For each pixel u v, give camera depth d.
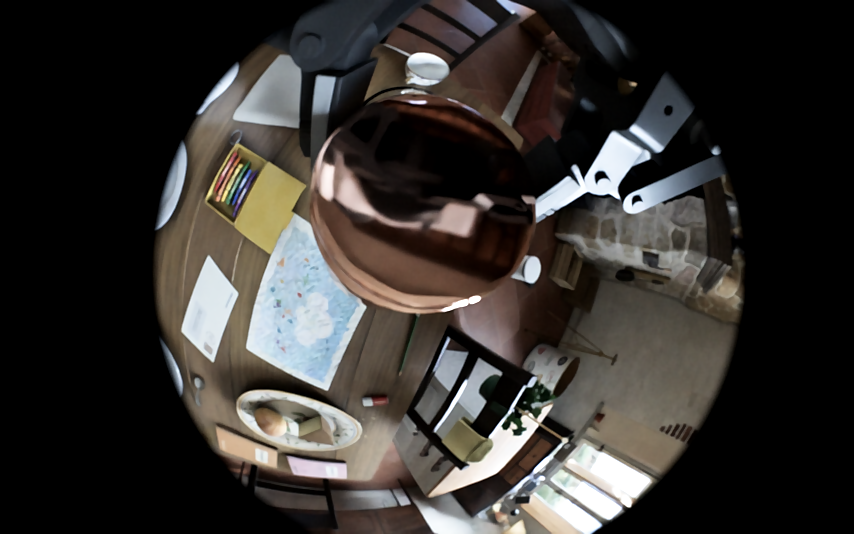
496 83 1.238
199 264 0.156
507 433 0.738
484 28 0.995
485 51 1.096
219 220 0.176
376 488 1.377
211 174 0.140
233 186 0.175
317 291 0.317
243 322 0.232
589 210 1.561
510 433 0.757
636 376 1.282
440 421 0.562
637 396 1.147
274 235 0.243
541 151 0.055
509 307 1.685
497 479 1.444
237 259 0.216
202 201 0.140
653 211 0.965
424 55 0.255
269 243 0.240
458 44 0.961
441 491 0.660
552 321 2.125
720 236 0.343
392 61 0.267
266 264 0.256
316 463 0.312
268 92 0.152
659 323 1.273
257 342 0.251
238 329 0.224
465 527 1.014
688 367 0.744
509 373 0.470
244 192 0.193
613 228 1.306
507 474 1.409
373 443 0.420
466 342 0.598
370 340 0.383
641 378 1.214
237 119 0.135
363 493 1.228
